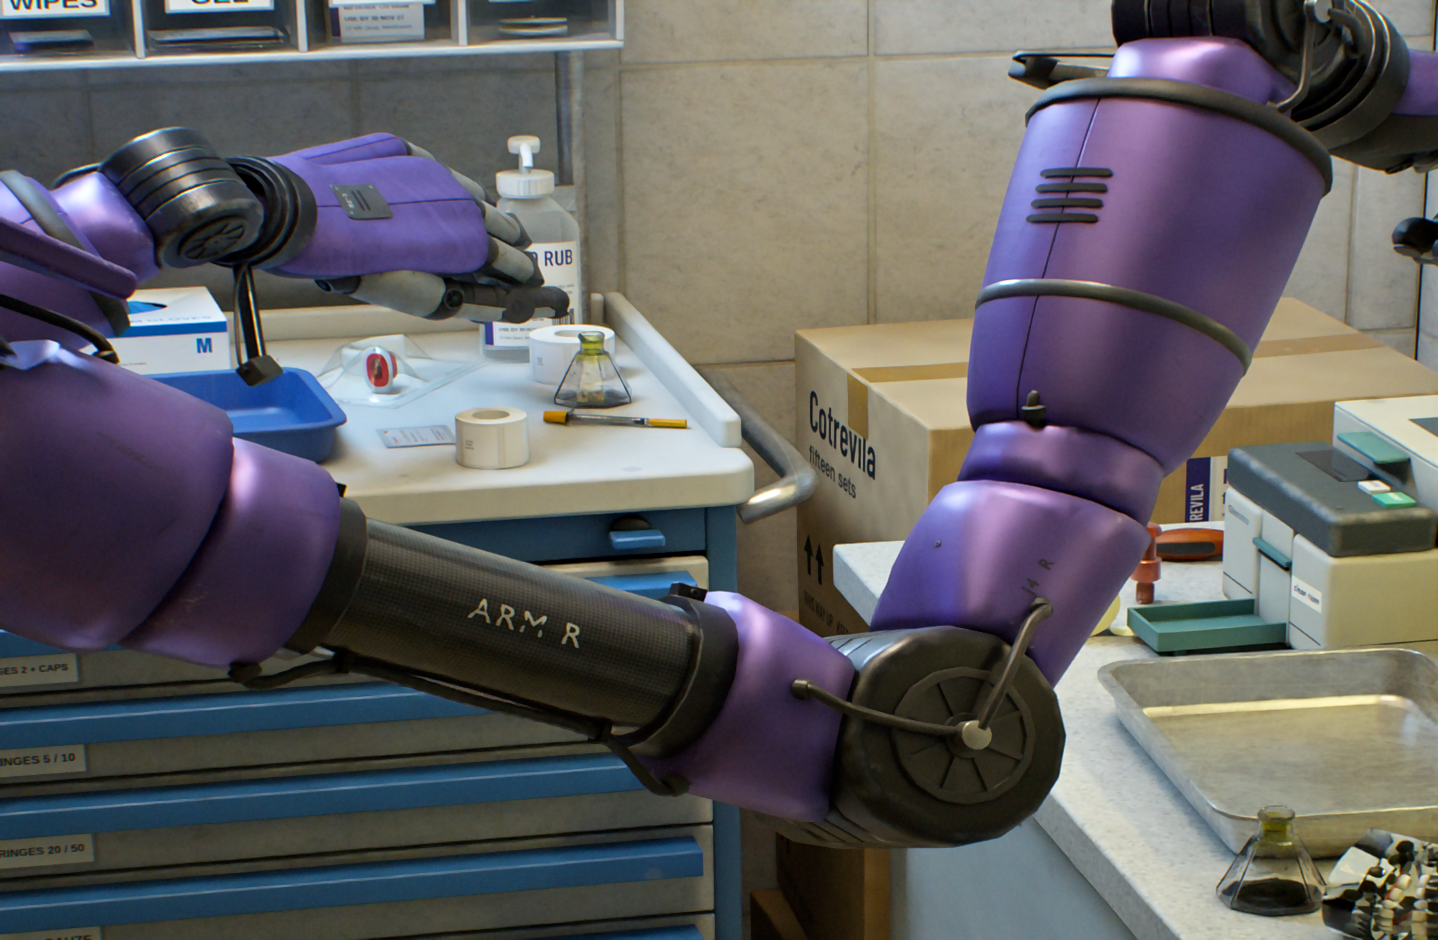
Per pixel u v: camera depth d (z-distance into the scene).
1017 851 2.657
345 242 2.799
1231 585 2.742
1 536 1.586
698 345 3.400
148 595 1.618
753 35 3.301
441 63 3.254
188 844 2.916
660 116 3.312
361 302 3.322
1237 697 2.548
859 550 2.890
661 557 3.004
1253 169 1.898
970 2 3.330
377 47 3.053
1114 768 2.445
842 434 3.227
